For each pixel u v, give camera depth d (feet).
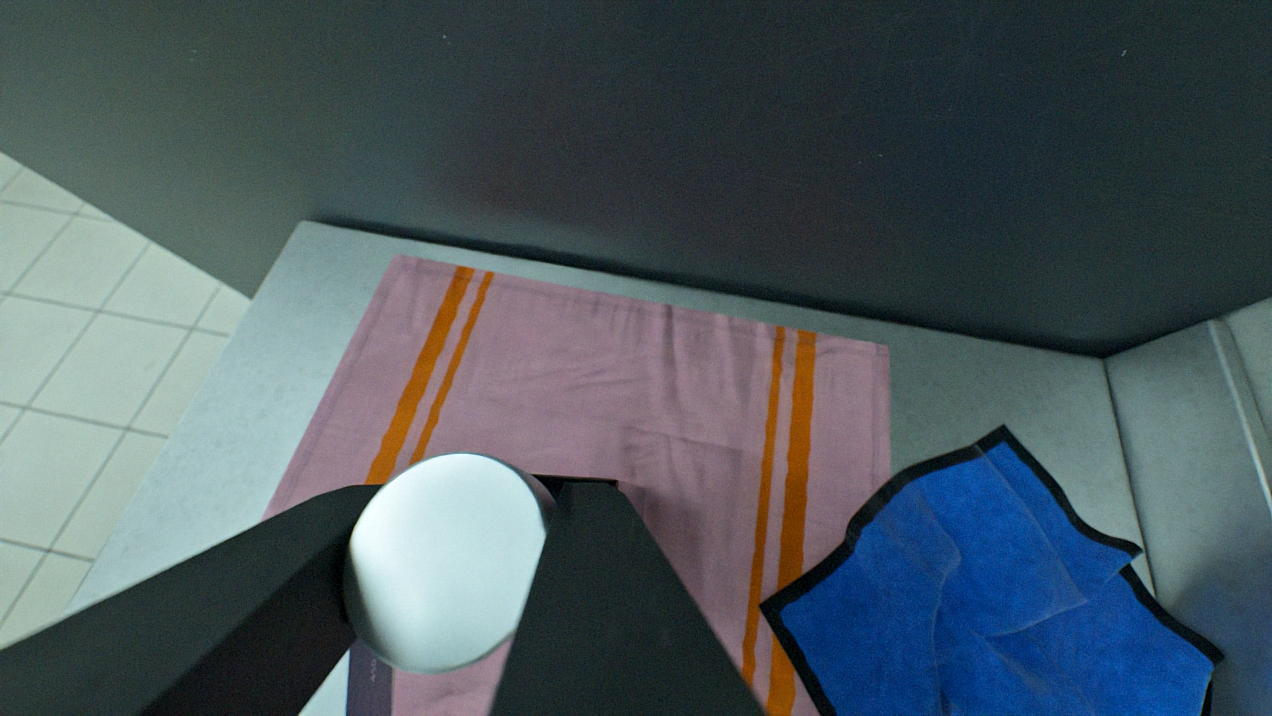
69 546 3.514
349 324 0.994
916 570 0.728
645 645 0.204
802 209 0.773
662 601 0.230
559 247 1.028
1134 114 0.529
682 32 0.541
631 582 0.244
